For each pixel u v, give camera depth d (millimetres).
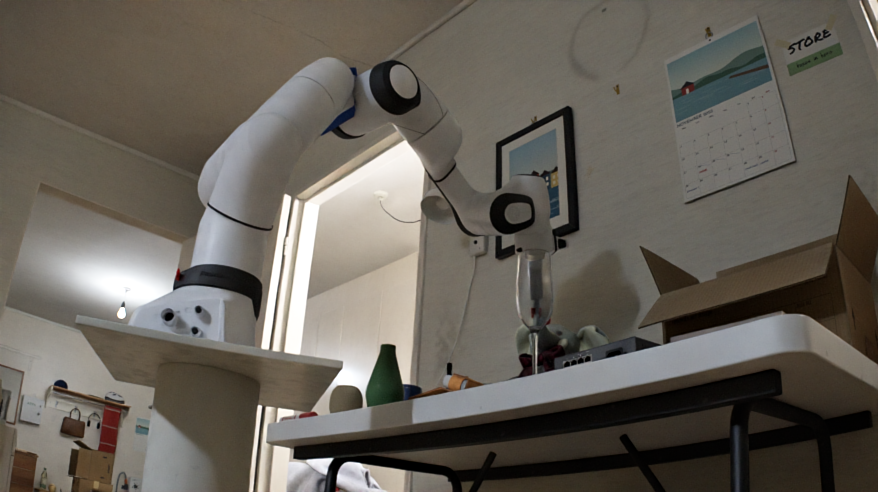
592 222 1813
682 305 1090
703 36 1715
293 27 2841
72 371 7315
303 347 5682
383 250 4928
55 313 6978
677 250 1578
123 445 7479
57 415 7007
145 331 762
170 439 813
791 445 1204
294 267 3138
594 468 1427
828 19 1427
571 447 1305
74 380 7299
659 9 1870
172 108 3392
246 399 886
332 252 4998
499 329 1945
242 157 976
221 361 833
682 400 824
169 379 853
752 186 1472
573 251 1831
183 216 3899
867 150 1270
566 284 1811
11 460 2911
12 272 3062
